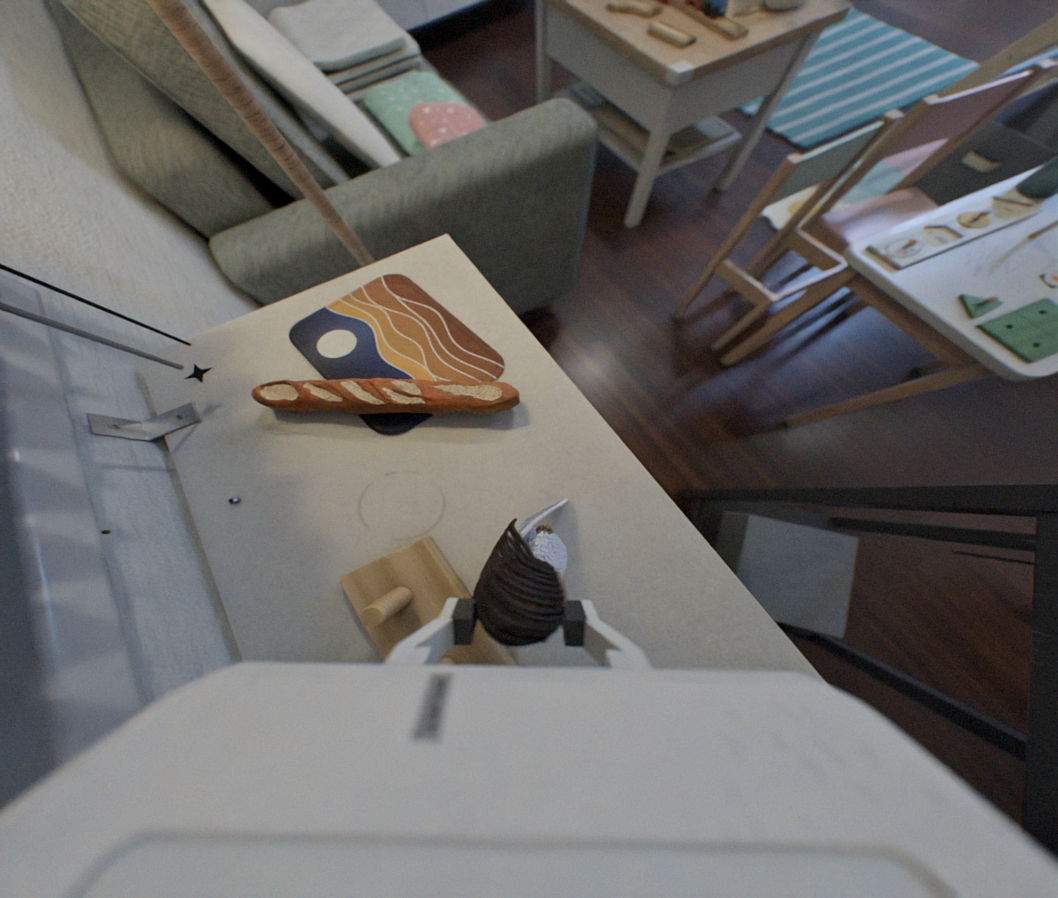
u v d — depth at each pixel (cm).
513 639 10.2
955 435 89.6
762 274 102.2
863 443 91.6
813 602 61.9
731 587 19.8
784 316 75.4
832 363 98.4
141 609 19.9
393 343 26.7
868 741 6.6
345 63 80.8
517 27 157.4
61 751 13.3
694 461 95.1
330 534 23.3
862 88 124.4
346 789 5.6
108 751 6.0
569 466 22.8
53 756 13.1
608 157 129.5
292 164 32.5
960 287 51.8
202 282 50.8
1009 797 69.8
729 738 6.6
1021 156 85.8
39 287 27.1
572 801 5.5
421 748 6.3
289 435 25.8
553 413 23.9
